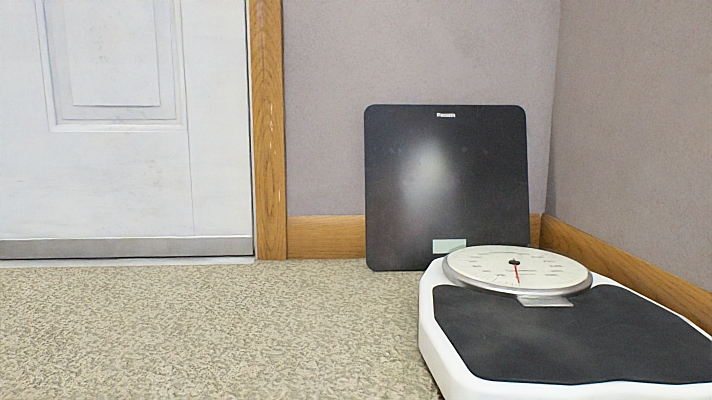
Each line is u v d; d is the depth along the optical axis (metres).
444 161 0.871
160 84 0.858
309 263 0.896
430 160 0.869
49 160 0.865
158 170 0.882
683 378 0.420
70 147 0.863
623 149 0.699
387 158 0.864
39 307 0.696
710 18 0.542
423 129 0.872
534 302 0.575
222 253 0.914
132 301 0.719
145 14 0.833
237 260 0.904
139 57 0.845
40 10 0.822
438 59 0.879
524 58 0.890
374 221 0.855
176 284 0.788
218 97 0.865
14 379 0.513
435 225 0.862
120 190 0.883
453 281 0.652
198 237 0.905
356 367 0.540
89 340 0.599
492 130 0.881
